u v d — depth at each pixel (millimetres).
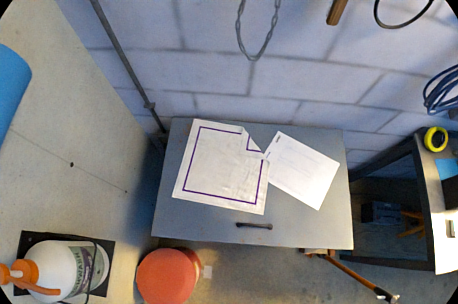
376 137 1052
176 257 1174
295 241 784
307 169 880
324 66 657
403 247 1404
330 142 925
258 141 921
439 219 804
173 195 834
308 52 613
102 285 589
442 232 785
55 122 557
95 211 777
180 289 1114
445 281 1463
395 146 1126
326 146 918
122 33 591
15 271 347
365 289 1475
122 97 896
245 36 582
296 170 878
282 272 1521
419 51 551
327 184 859
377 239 1426
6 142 411
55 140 562
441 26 459
